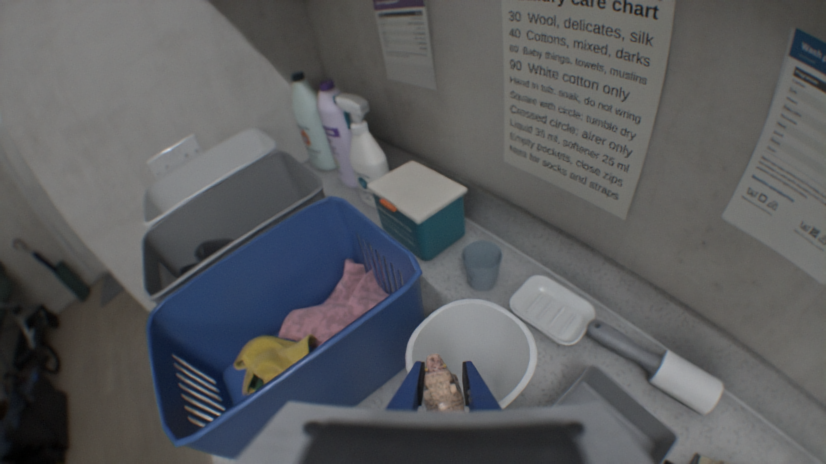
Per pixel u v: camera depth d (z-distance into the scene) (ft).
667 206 1.076
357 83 2.430
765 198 0.717
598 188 1.295
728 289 0.979
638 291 1.340
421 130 2.135
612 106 1.040
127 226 2.201
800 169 0.573
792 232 0.666
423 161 2.244
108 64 1.542
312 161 2.980
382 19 1.739
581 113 1.164
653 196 1.109
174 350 1.224
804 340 0.715
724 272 0.970
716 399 0.968
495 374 1.313
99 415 4.071
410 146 2.357
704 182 0.901
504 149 1.625
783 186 0.645
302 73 2.408
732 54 0.607
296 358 1.285
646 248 1.253
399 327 1.259
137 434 3.881
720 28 0.593
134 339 5.398
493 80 1.436
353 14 1.932
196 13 1.814
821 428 0.623
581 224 1.502
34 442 2.626
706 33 0.638
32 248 5.197
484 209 1.989
